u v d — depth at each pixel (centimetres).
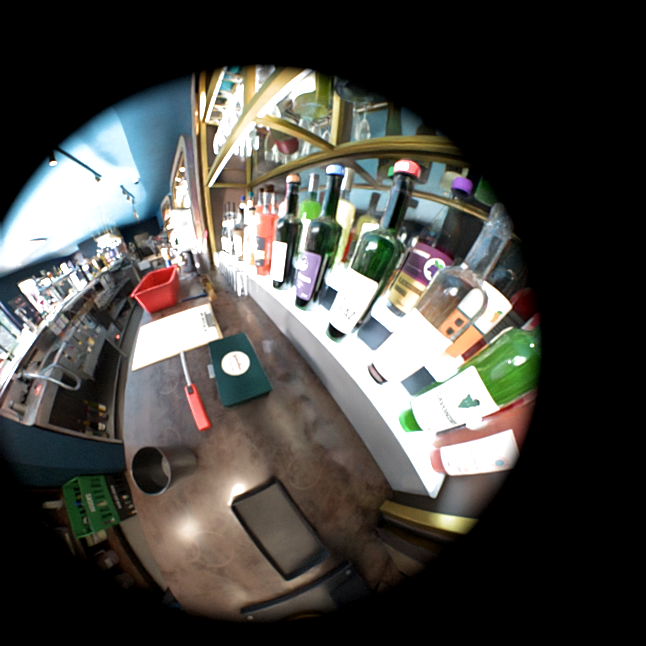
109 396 95.1
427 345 8.7
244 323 43.6
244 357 28.8
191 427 22.6
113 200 107.8
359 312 17.6
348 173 12.5
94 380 102.0
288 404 26.7
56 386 33.5
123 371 132.5
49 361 39.7
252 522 11.0
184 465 14.0
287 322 36.5
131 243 501.5
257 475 17.3
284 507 12.9
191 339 38.0
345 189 15.9
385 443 14.5
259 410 25.8
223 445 20.8
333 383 26.1
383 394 18.1
